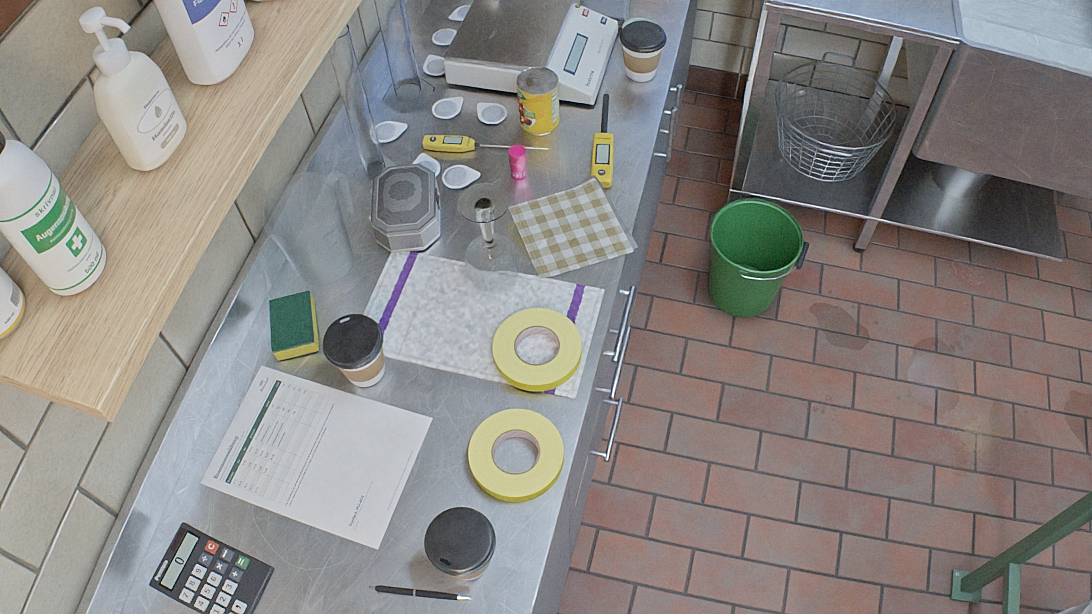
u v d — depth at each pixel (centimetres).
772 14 181.9
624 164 143.9
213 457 114.3
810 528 196.2
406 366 122.3
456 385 120.3
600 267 131.5
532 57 149.5
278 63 88.7
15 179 59.2
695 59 271.1
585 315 126.1
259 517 109.1
